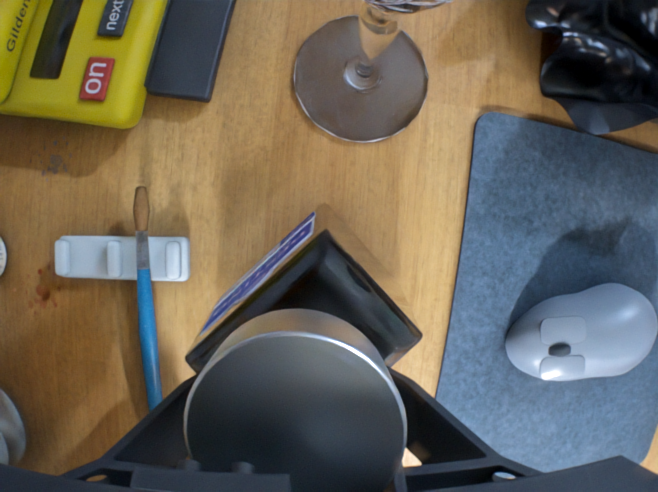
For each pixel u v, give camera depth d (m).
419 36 0.255
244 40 0.251
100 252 0.242
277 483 0.060
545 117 0.259
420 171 0.257
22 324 0.252
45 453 0.255
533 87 0.258
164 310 0.255
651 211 0.261
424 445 0.113
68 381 0.254
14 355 0.252
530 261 0.258
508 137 0.255
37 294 0.251
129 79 0.222
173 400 0.104
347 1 0.252
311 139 0.255
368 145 0.256
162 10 0.229
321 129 0.255
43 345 0.253
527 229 0.258
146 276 0.237
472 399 0.260
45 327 0.252
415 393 0.110
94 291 0.253
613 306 0.233
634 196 0.260
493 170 0.256
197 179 0.253
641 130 0.262
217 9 0.238
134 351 0.255
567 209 0.258
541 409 0.262
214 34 0.239
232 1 0.239
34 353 0.253
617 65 0.233
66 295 0.252
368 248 0.258
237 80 0.252
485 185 0.256
